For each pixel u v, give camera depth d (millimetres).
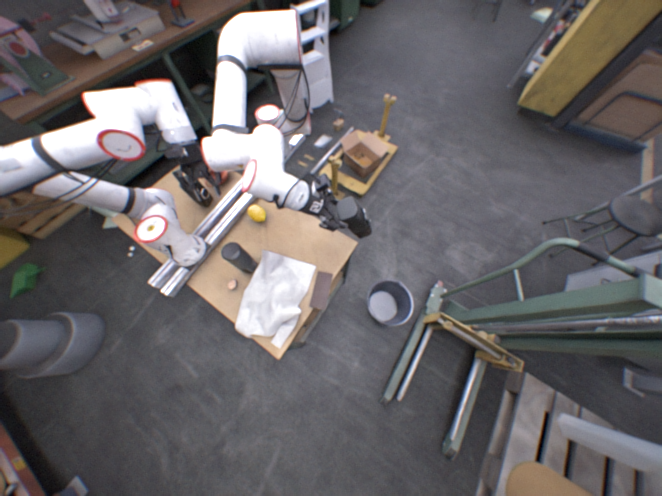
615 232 1836
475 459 1229
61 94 1346
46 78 1328
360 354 1471
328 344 1501
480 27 3453
